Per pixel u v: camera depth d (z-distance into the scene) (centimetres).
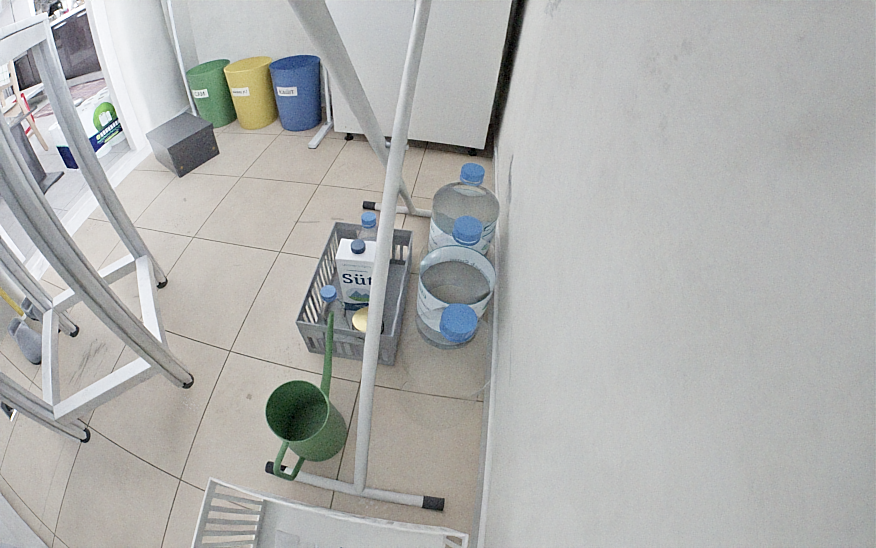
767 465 8.3
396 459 61.9
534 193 60.5
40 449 42.2
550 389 36.9
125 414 56.9
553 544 24.5
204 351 71.8
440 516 54.9
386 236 48.2
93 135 116.0
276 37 133.8
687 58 17.3
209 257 90.9
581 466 24.9
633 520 15.8
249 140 135.4
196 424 60.0
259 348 74.6
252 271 89.3
